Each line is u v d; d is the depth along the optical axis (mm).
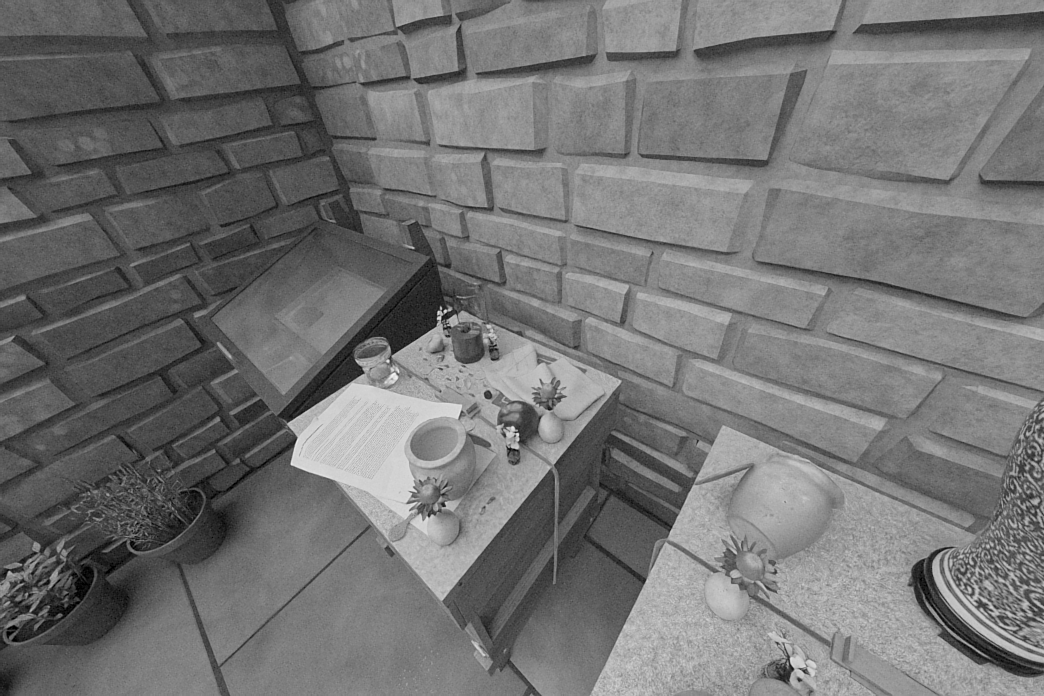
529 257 1094
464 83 915
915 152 493
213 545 1409
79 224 1056
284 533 1457
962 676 380
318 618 1215
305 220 1509
